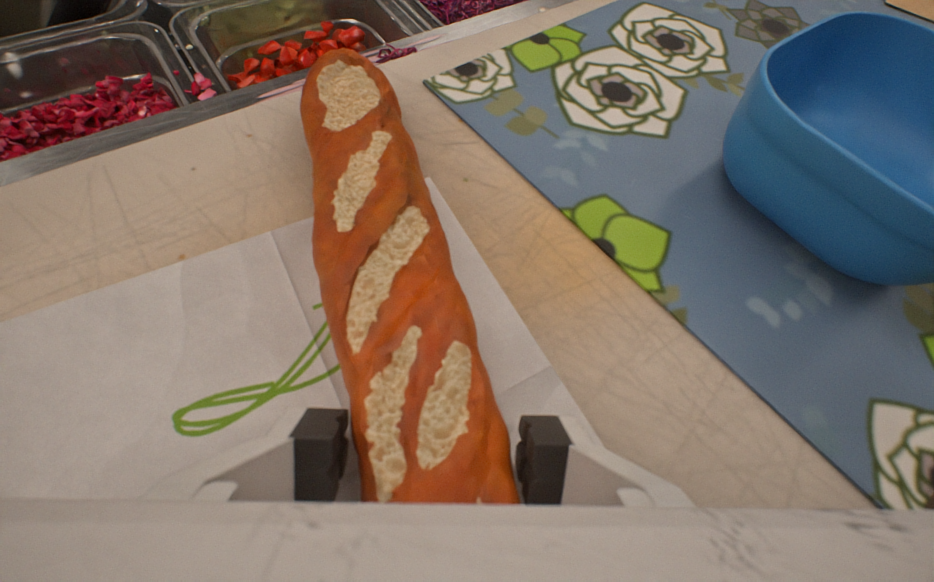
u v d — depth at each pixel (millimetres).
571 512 63
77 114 294
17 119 285
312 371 128
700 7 247
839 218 135
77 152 179
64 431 115
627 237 161
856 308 154
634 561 54
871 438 131
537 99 195
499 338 138
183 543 51
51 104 296
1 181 169
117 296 134
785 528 62
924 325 153
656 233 163
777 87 176
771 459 127
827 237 142
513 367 134
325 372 128
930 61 166
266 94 205
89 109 303
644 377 136
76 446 113
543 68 207
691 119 197
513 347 137
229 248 146
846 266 144
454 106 188
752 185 154
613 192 171
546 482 100
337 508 60
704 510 66
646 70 213
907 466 128
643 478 85
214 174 161
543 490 100
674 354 141
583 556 54
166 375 124
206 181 159
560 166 176
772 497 122
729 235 165
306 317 136
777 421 133
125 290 136
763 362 140
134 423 117
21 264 137
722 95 208
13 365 122
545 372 134
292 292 140
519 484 118
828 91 188
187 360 127
